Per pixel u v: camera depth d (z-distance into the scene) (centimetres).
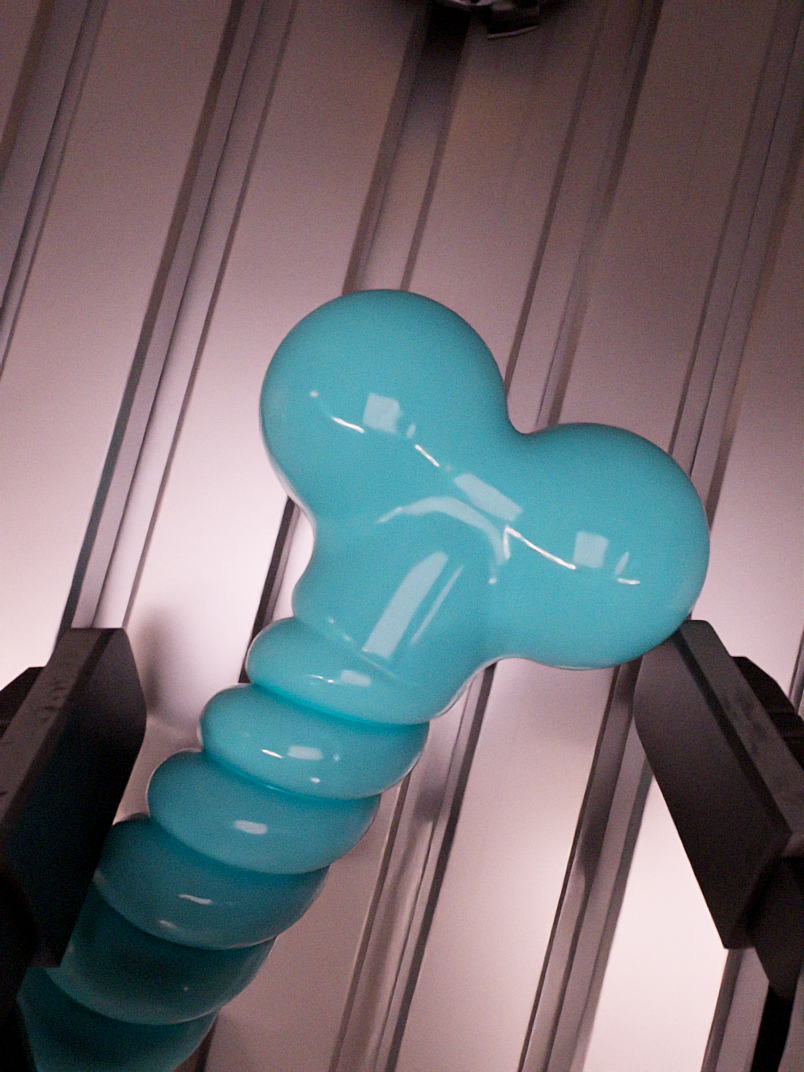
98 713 9.2
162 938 8.7
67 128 13.1
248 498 11.9
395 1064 11.7
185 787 8.9
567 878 12.1
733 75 12.5
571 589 8.7
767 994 7.5
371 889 11.8
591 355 12.2
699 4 12.5
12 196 12.3
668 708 9.8
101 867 9.0
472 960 11.8
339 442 8.6
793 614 12.3
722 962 12.1
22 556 11.7
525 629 9.2
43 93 12.4
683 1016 12.0
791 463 12.4
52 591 11.7
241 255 12.0
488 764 11.9
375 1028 12.9
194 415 11.9
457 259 12.2
